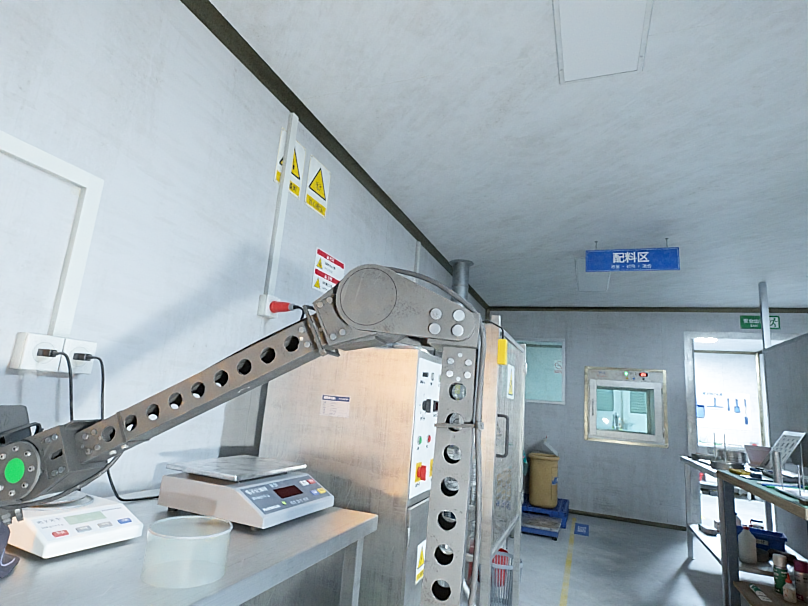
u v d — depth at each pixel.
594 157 2.408
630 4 1.488
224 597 0.759
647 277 4.380
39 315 1.164
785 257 3.586
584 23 1.575
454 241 3.831
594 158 2.418
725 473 2.827
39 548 0.808
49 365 1.145
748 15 1.504
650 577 3.421
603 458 5.403
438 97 2.034
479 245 3.878
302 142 2.236
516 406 2.253
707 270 4.040
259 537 1.032
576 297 5.359
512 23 1.610
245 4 1.622
